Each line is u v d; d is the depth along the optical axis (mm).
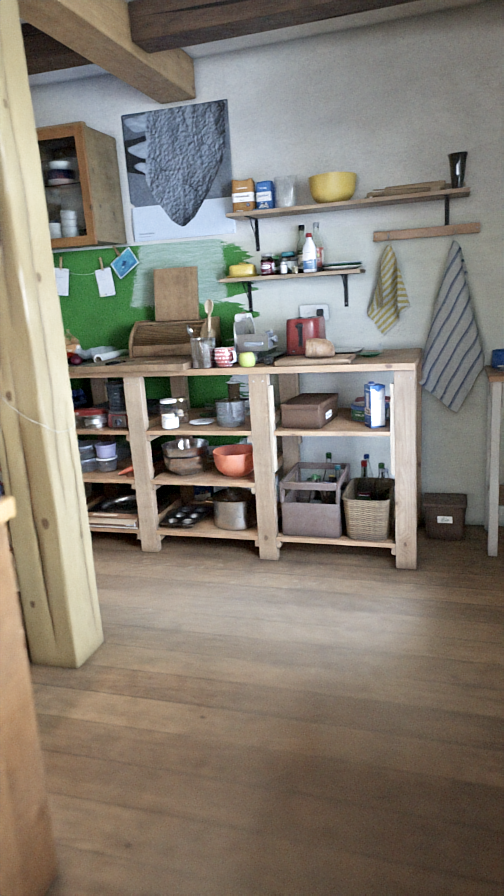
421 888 1391
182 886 1429
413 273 3165
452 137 2975
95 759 1833
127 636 2482
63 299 3764
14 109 1935
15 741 1329
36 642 2312
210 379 3617
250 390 2918
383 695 2030
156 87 3054
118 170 3467
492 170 2960
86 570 2334
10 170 1918
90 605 2363
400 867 1442
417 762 1744
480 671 2125
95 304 3711
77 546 2273
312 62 3070
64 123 3188
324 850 1494
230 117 3239
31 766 1381
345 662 2218
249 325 3249
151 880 1449
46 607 2259
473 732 1845
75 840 1568
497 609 2511
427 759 1753
